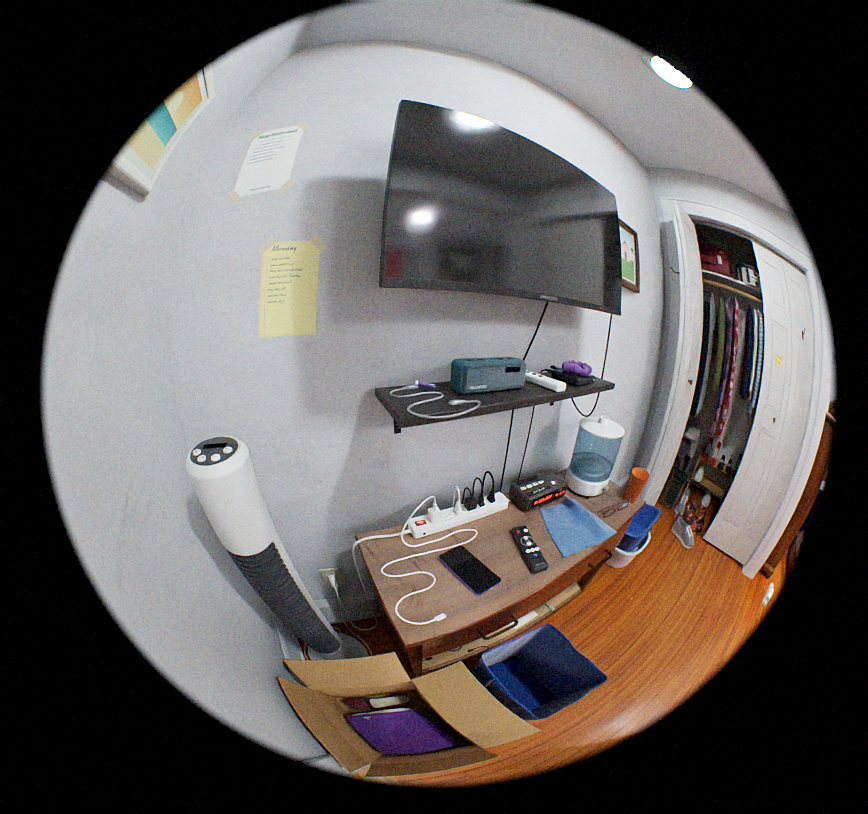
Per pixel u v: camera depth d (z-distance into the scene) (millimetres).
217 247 380
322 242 491
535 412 898
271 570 368
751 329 694
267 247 439
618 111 452
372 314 588
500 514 757
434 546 635
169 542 222
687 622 336
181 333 391
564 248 552
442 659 627
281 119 297
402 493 756
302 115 320
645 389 1331
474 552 616
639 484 700
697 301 960
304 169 407
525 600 505
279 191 402
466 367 556
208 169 263
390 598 468
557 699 296
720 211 496
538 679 485
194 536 345
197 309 400
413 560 585
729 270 823
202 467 280
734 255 811
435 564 576
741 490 666
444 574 546
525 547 602
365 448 669
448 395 578
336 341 570
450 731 218
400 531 682
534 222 498
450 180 400
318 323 542
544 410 917
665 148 524
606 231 608
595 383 726
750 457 645
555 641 493
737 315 810
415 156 358
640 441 1521
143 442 239
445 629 394
